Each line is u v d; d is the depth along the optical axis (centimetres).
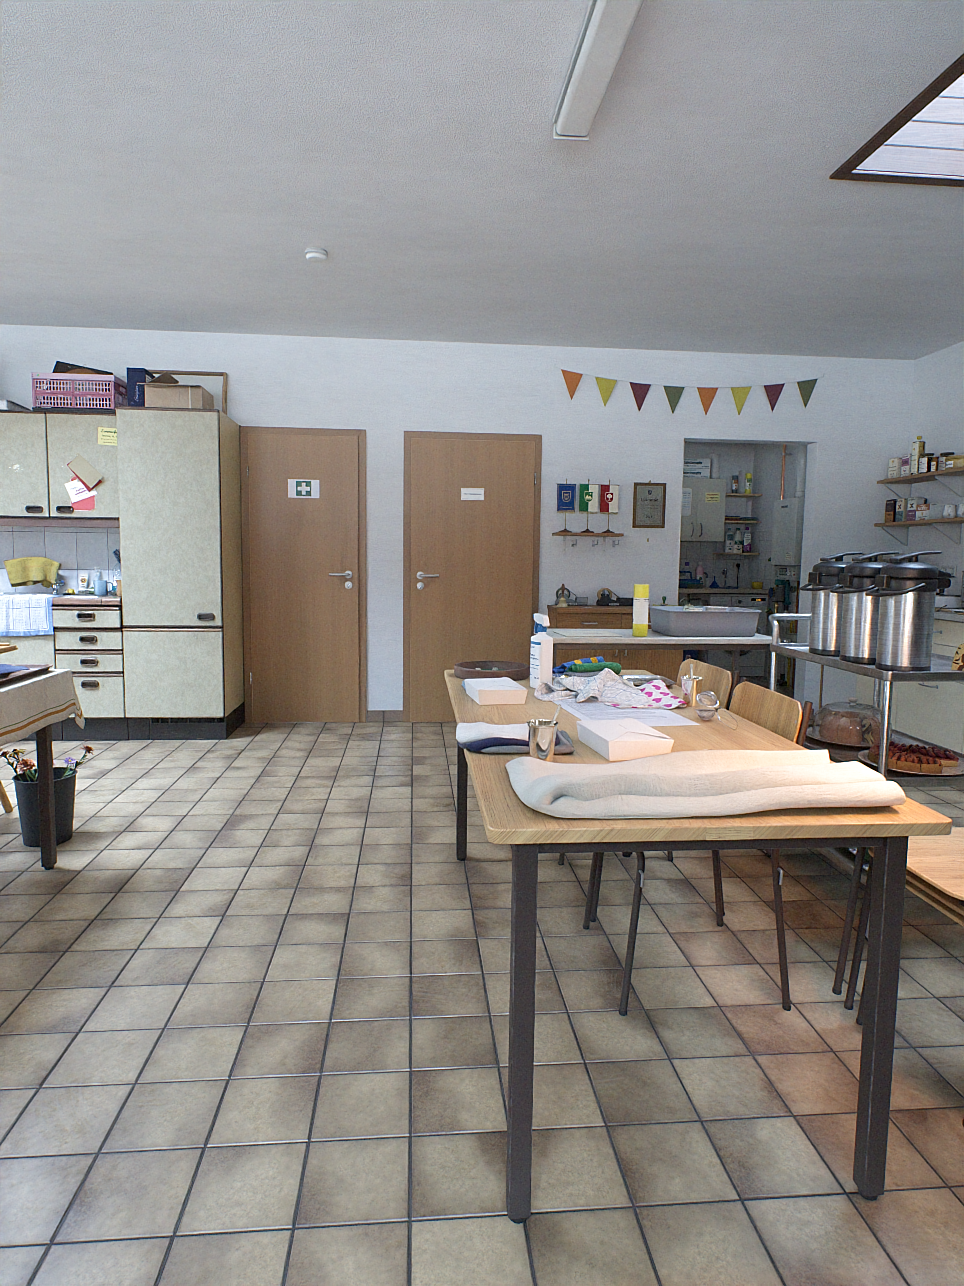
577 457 548.8
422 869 293.4
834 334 502.9
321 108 257.1
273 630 538.2
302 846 314.9
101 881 278.7
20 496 484.8
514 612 552.2
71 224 350.7
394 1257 130.6
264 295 442.9
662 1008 204.8
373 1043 188.0
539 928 248.2
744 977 220.2
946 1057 185.7
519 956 132.3
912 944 240.7
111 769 423.1
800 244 361.5
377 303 454.1
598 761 167.7
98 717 480.2
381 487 538.6
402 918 253.3
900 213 328.2
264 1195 142.9
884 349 536.5
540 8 209.0
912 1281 127.6
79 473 485.2
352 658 545.0
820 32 216.9
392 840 323.0
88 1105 165.6
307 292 436.8
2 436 480.4
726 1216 139.7
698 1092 172.3
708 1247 133.4
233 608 510.9
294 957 227.8
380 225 347.2
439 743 492.9
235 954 229.0
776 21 212.8
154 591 475.5
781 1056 185.2
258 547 531.8
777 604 756.9
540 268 395.9
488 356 536.4
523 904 131.5
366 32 219.5
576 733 194.4
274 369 524.5
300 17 213.8
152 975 217.0
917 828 131.2
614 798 131.8
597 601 556.7
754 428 558.2
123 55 231.2
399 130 269.7
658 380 548.6
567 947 235.9
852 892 193.8
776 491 777.7
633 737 169.9
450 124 265.5
